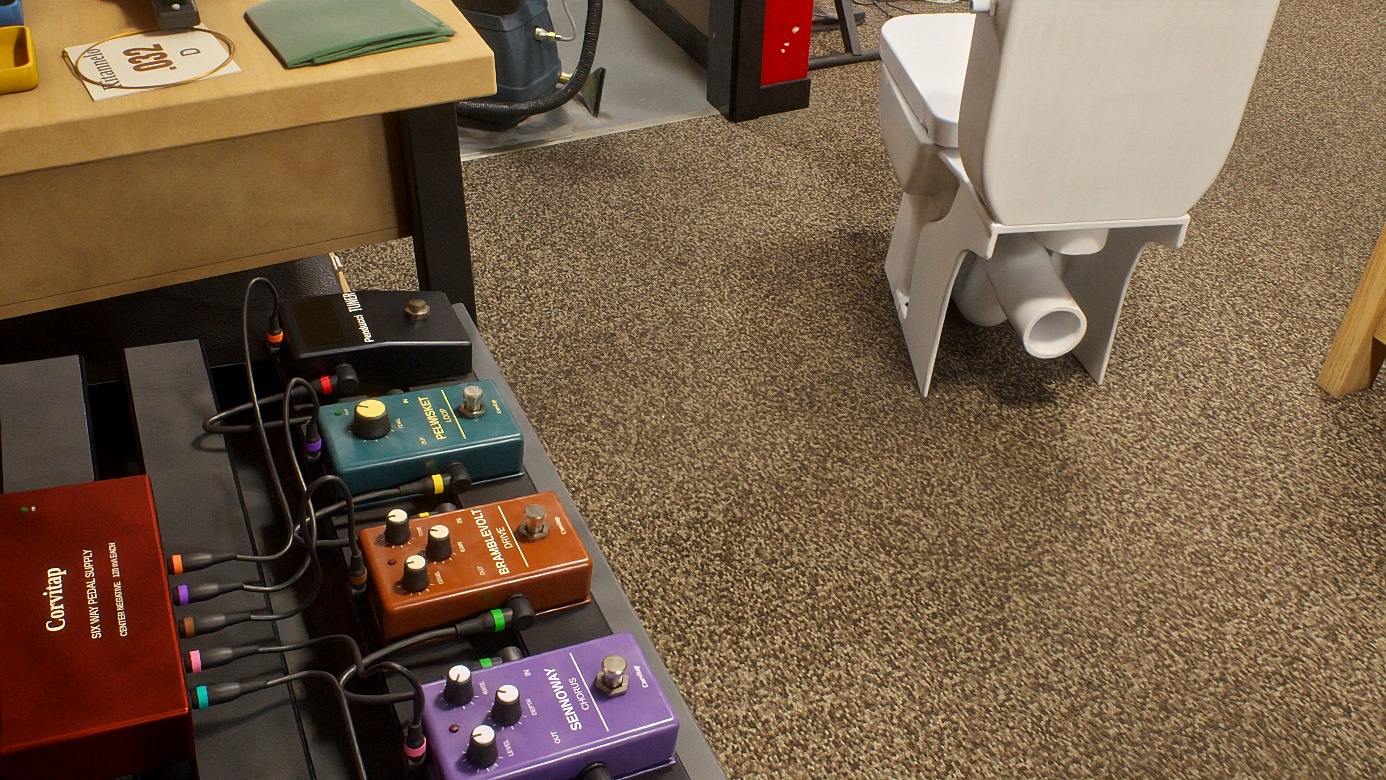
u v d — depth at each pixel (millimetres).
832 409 2022
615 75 3030
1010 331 2212
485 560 674
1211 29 1575
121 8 963
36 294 930
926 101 1915
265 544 787
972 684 1585
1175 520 1837
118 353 1218
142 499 677
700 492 1856
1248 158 2774
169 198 932
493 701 597
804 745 1505
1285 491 1895
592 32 2556
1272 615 1693
